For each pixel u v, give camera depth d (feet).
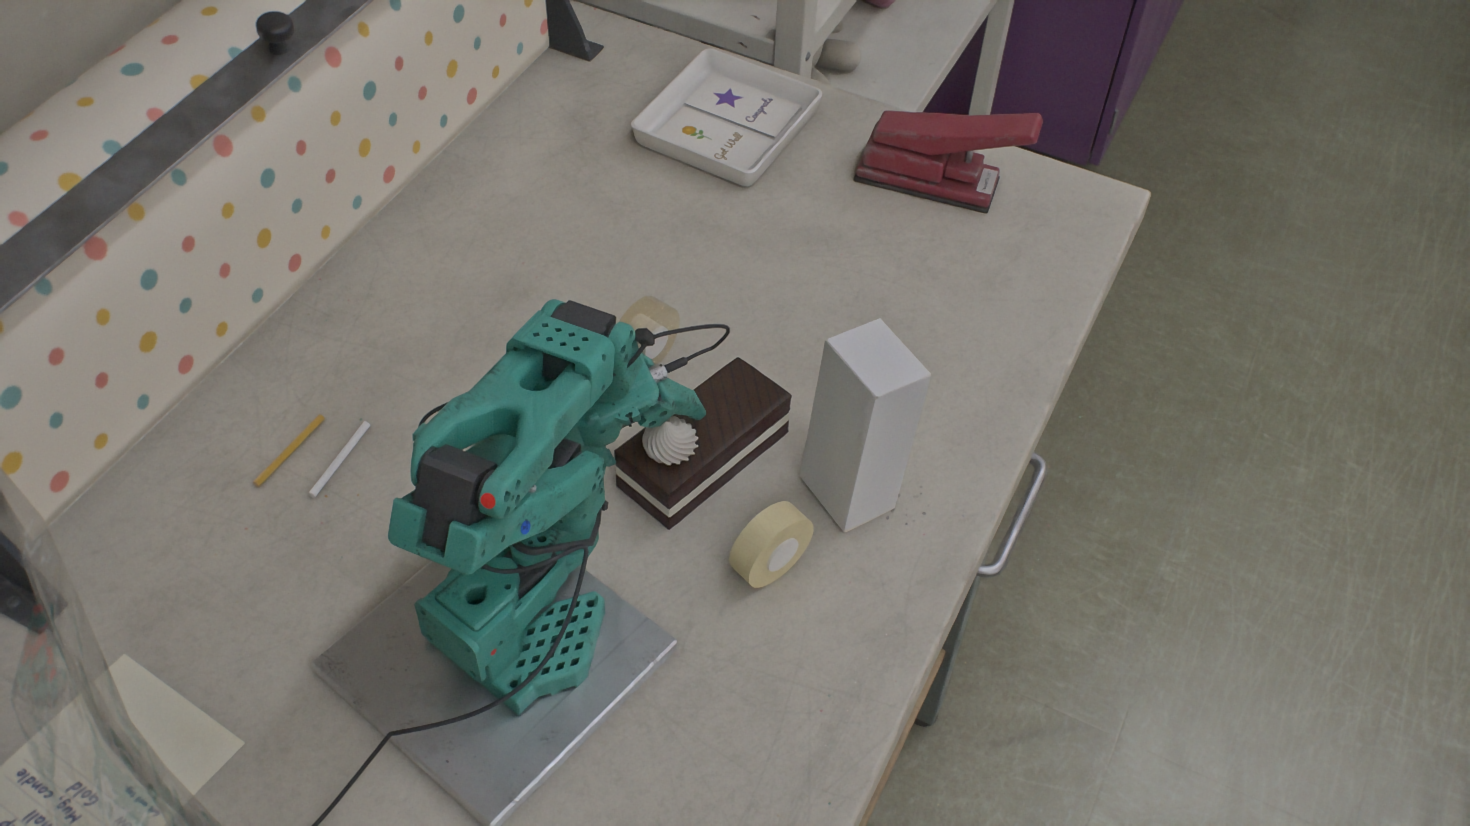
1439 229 8.164
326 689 2.786
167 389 3.038
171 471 3.120
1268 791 5.865
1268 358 7.461
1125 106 8.053
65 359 2.745
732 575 2.987
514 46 3.851
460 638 2.562
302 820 2.610
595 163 3.837
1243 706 6.119
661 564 3.000
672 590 2.959
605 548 3.022
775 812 2.648
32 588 2.870
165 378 3.020
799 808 2.655
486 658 2.628
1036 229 3.718
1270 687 6.183
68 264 2.721
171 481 3.103
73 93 2.912
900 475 3.016
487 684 2.725
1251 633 6.359
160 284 2.911
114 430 2.933
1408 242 8.084
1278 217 8.190
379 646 2.808
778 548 2.877
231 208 3.030
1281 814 5.801
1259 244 8.035
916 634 2.907
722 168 3.764
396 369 3.334
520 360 2.463
